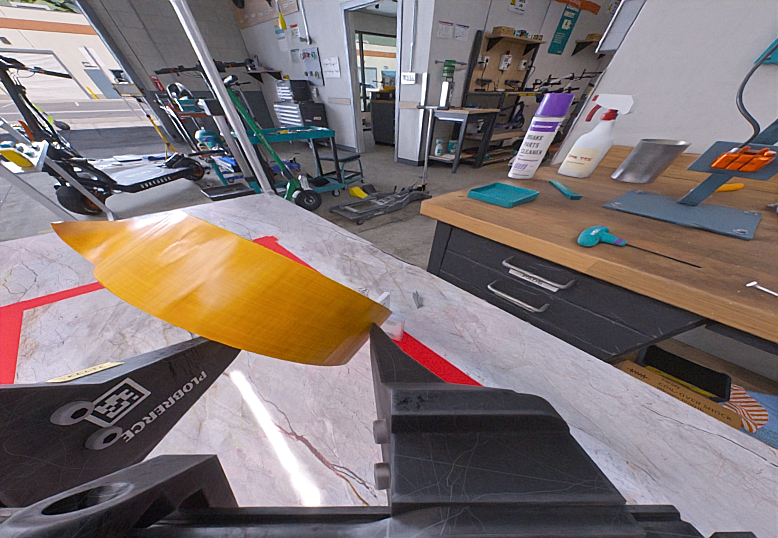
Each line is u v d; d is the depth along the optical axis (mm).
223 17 4433
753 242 416
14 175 878
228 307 83
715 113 614
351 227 2101
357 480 223
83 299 409
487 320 378
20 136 1300
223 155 3246
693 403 703
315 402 278
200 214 682
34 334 351
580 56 4124
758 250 395
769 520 204
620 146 753
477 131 3550
